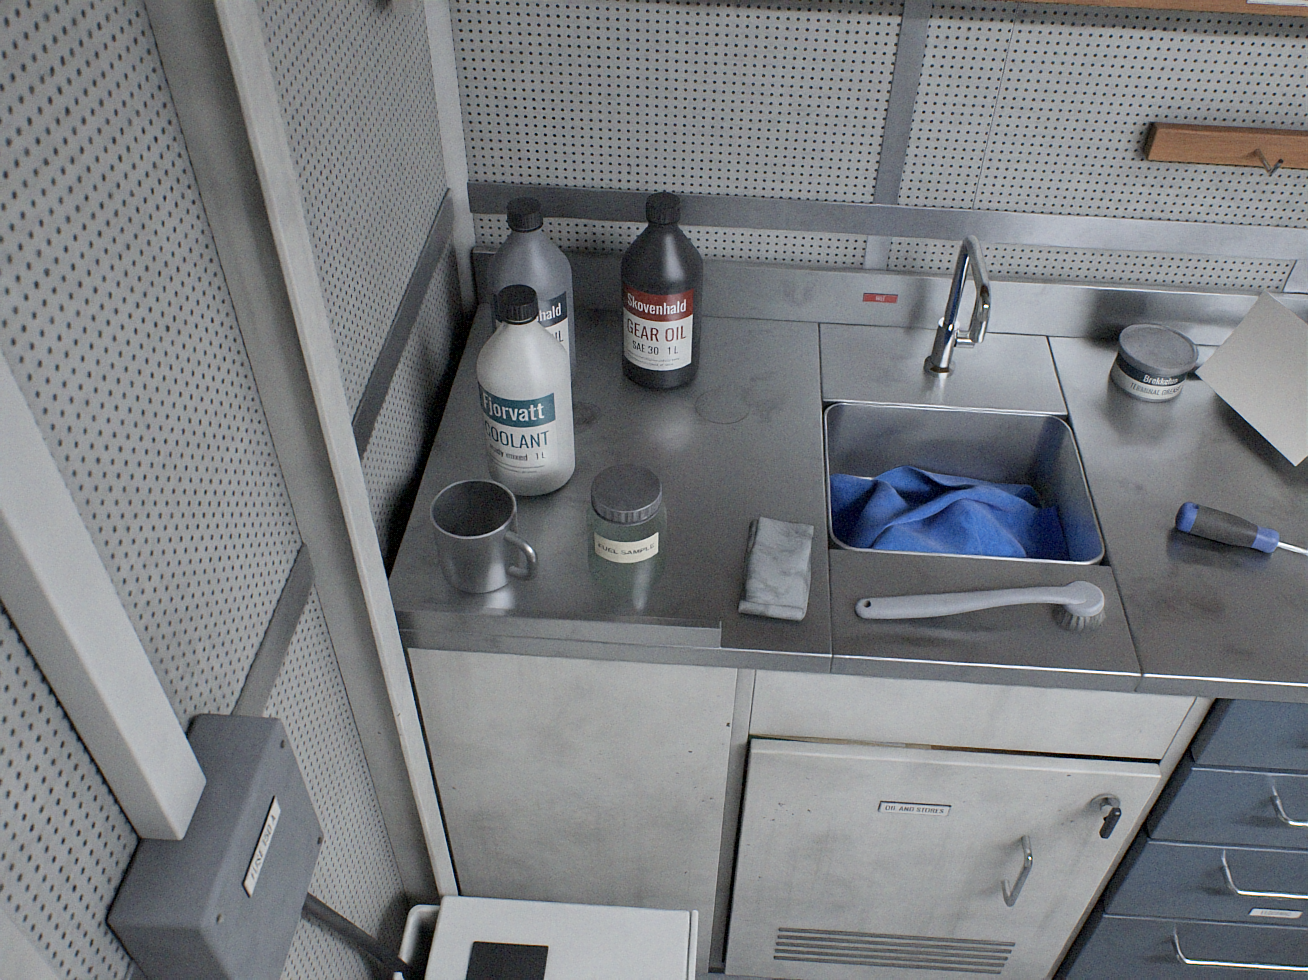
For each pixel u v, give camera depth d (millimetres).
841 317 1520
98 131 626
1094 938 1549
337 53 993
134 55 659
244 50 673
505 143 1389
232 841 718
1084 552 1303
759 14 1267
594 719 1259
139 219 676
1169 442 1376
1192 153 1328
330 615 1044
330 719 1084
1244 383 1394
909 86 1313
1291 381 1349
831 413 1411
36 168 572
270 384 859
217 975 723
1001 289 1477
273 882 786
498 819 1416
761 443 1350
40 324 584
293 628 960
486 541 1116
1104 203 1404
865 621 1160
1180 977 1616
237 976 733
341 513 951
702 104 1342
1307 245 1425
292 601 953
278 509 921
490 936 1234
